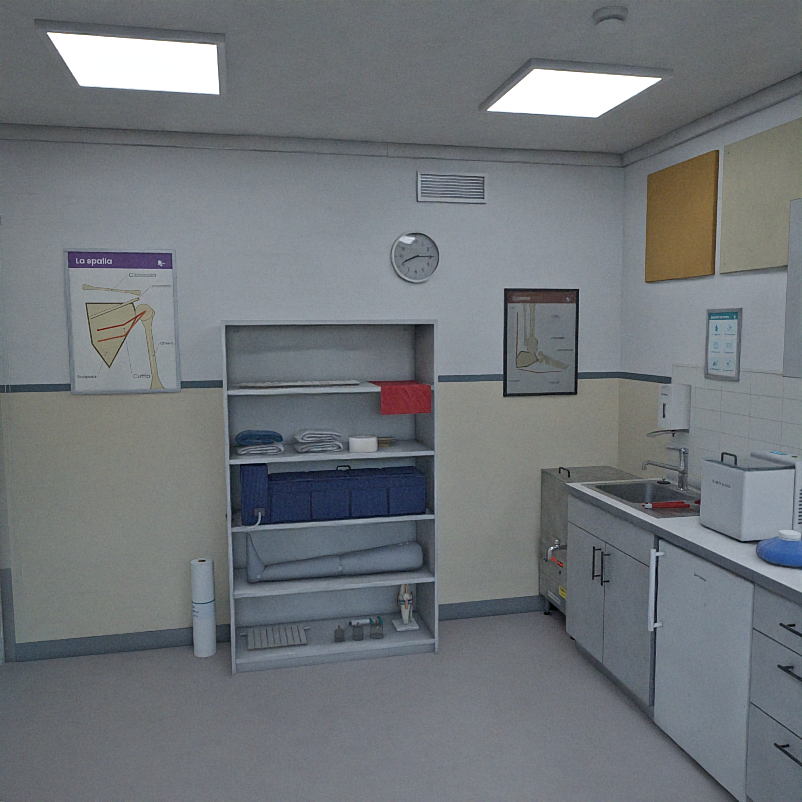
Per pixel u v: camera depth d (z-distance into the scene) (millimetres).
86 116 3411
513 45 2595
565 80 2890
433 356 3707
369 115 3429
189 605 3961
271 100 3195
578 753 2937
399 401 3668
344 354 4000
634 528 3170
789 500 2734
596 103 3189
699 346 3627
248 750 2976
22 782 2775
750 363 3272
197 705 3337
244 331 3871
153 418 3826
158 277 3758
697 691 2780
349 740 3043
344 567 3813
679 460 3590
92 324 3711
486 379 4209
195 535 3932
